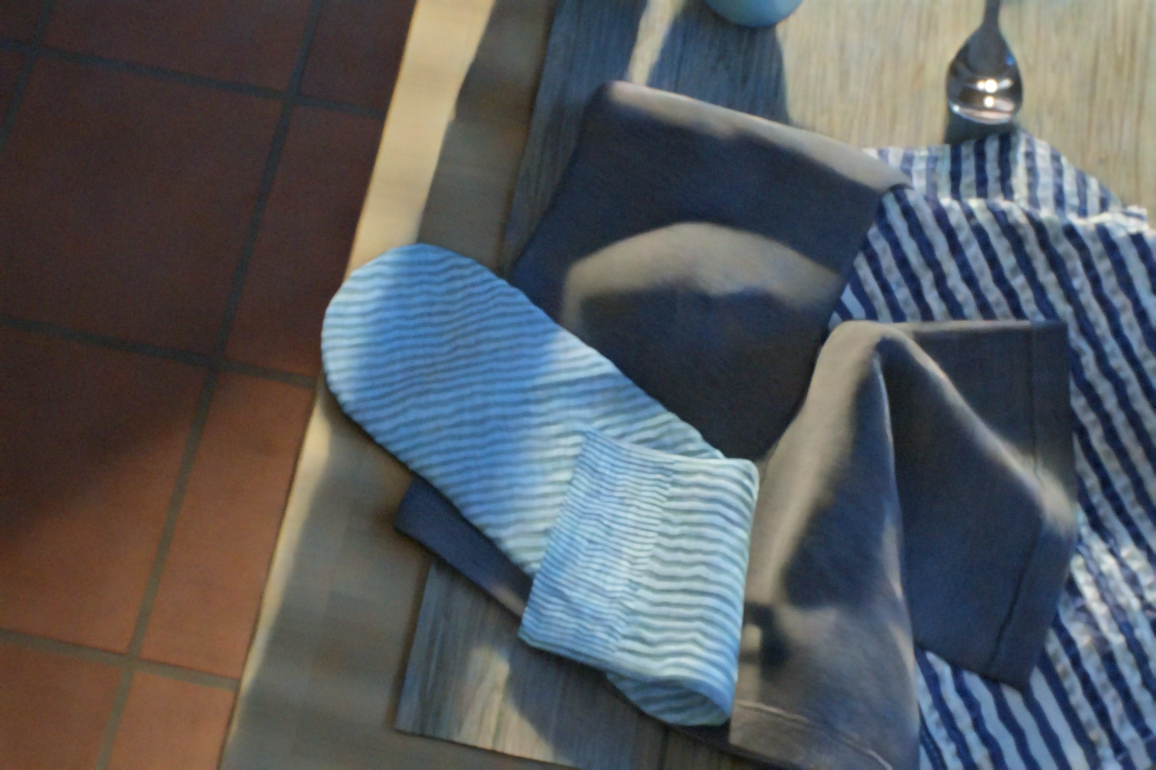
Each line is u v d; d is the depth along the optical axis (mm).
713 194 1132
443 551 1076
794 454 1073
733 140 1133
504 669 1055
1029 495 1057
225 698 1952
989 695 1043
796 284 1102
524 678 1053
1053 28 1212
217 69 2241
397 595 1075
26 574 2005
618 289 1118
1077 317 1098
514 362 1114
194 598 1993
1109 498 1071
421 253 1151
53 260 2147
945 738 1034
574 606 1056
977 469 1056
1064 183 1148
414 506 1088
